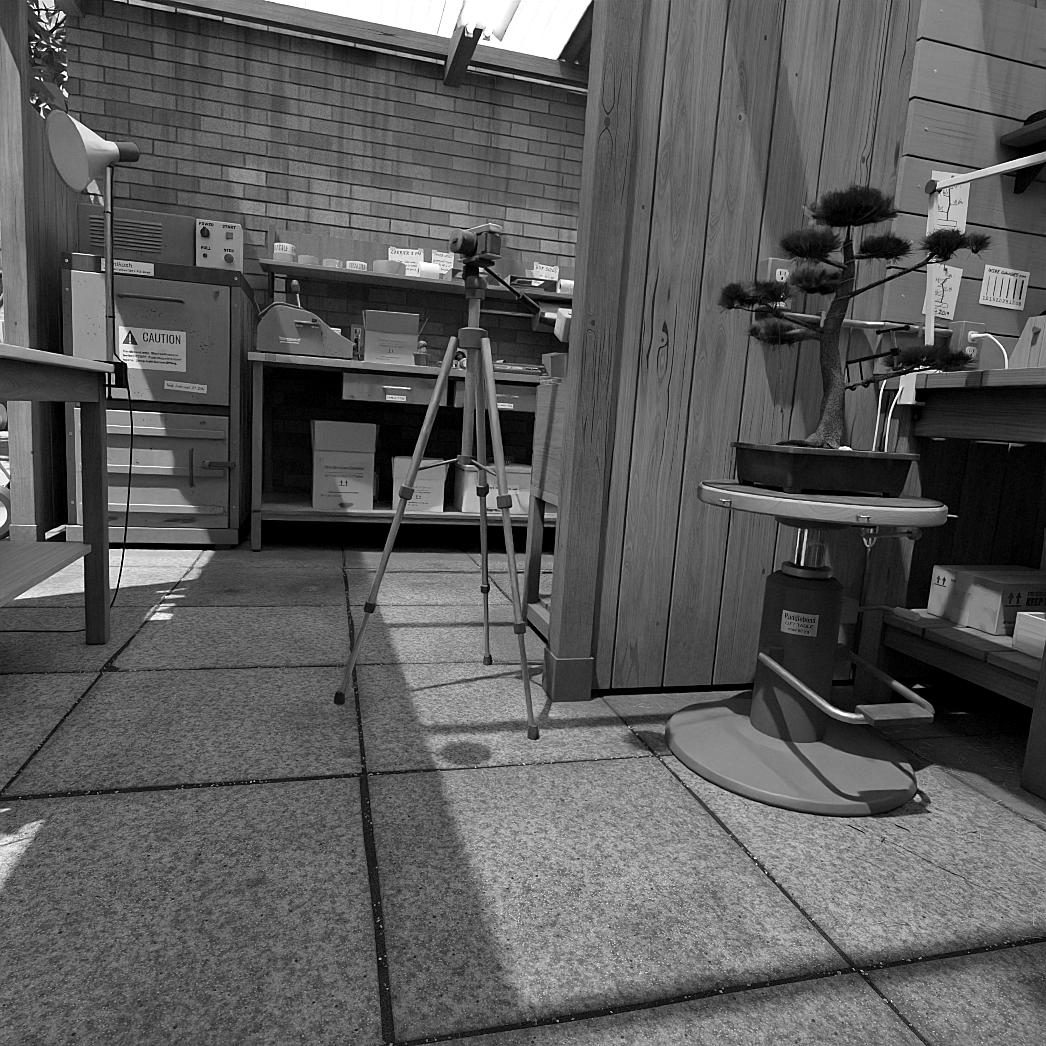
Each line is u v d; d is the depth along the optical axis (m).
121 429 3.109
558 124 4.107
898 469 1.425
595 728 1.651
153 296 3.031
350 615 2.427
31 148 2.942
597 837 1.216
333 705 1.682
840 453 1.373
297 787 1.313
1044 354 1.805
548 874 1.109
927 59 1.773
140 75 3.553
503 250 4.137
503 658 2.085
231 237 3.144
